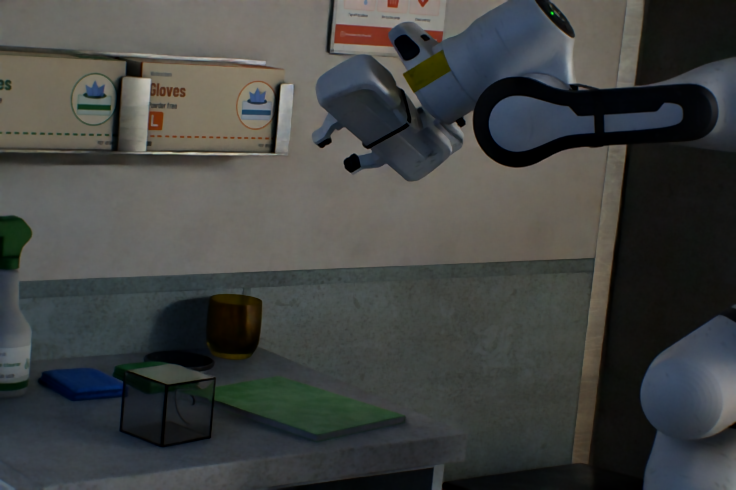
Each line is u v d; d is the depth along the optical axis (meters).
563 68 1.940
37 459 1.908
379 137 2.023
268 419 2.129
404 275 2.725
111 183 2.374
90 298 2.388
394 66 2.638
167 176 2.426
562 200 2.914
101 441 1.998
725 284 4.115
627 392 4.378
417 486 2.241
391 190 2.681
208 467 1.945
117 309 2.418
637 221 4.336
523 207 2.862
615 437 4.416
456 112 1.977
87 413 2.110
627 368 4.376
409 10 2.627
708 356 1.898
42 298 2.342
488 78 1.949
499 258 2.850
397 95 1.983
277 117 2.423
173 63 2.313
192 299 2.492
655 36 4.275
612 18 2.904
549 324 2.952
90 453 1.948
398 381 2.765
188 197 2.454
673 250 4.243
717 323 1.933
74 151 2.236
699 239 4.176
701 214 4.169
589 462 4.491
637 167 4.332
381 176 2.663
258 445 2.041
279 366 2.445
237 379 2.347
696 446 2.013
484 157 2.787
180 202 2.448
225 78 2.366
